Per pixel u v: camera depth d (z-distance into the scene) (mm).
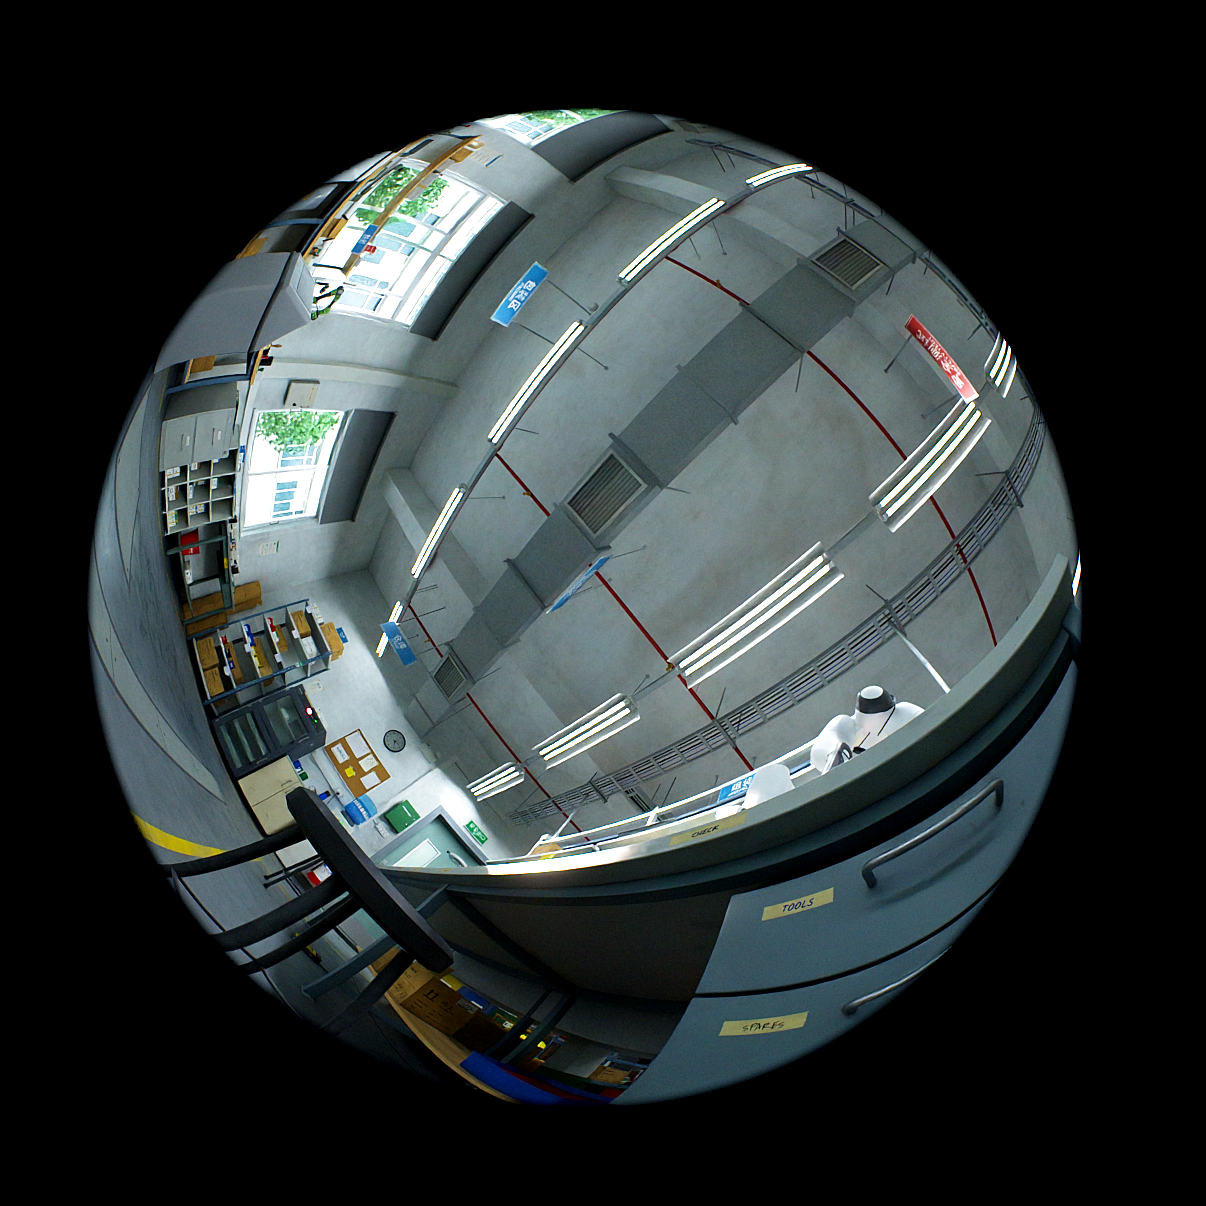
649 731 3322
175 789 431
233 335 503
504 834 4051
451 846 3625
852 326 1529
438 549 3636
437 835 3611
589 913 518
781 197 1121
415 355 2714
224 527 2040
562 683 3671
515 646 3557
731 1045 84
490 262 2146
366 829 2970
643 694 2557
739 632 2072
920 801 189
